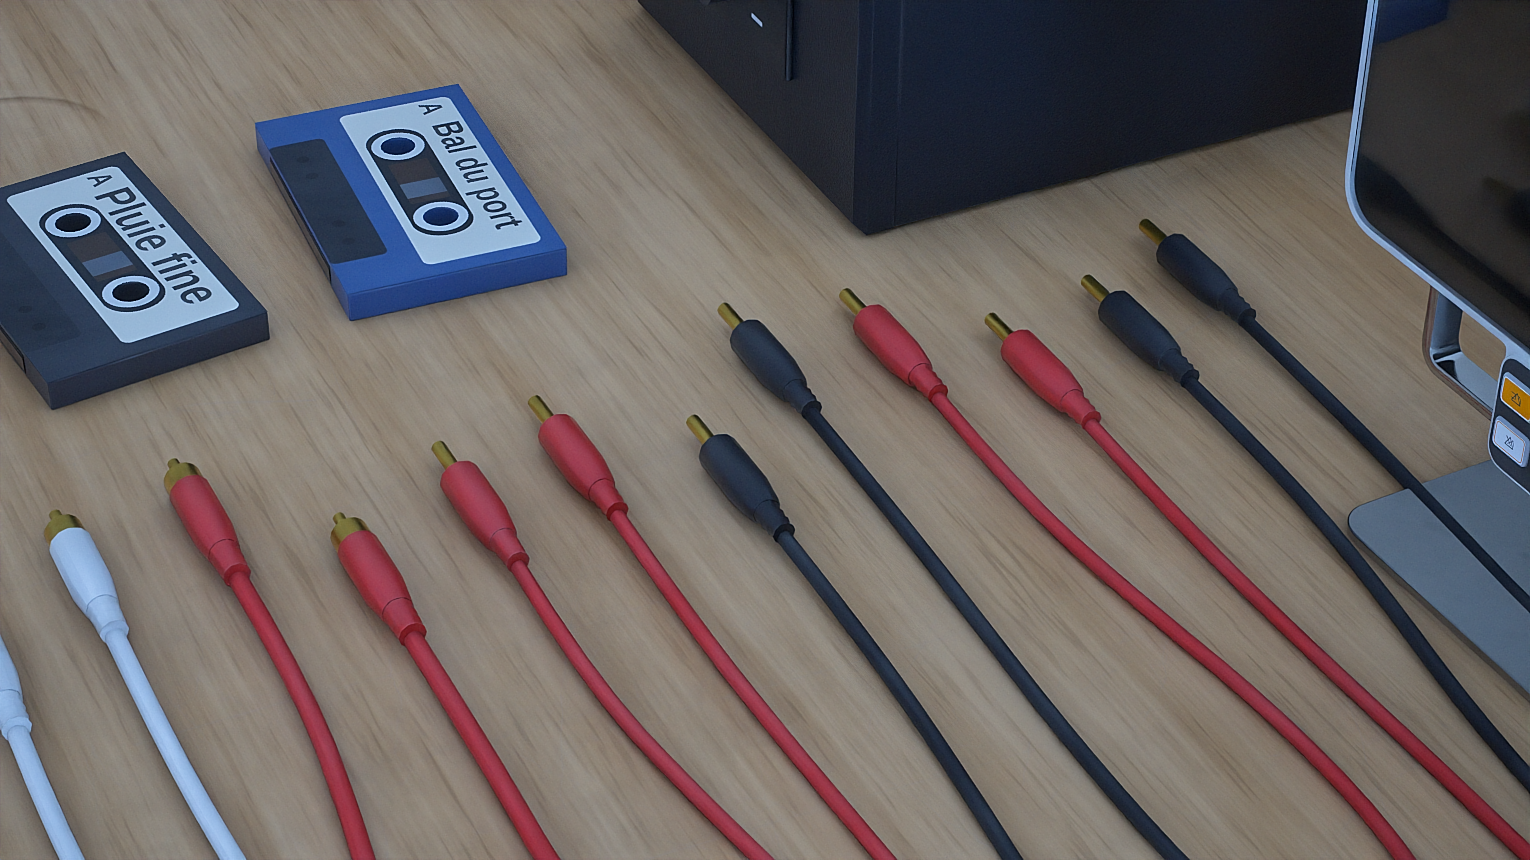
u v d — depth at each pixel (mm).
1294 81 937
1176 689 735
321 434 815
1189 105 923
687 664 741
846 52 866
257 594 752
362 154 913
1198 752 717
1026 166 906
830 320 861
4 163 926
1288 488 794
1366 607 760
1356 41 940
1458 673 740
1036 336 855
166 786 705
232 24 996
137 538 779
